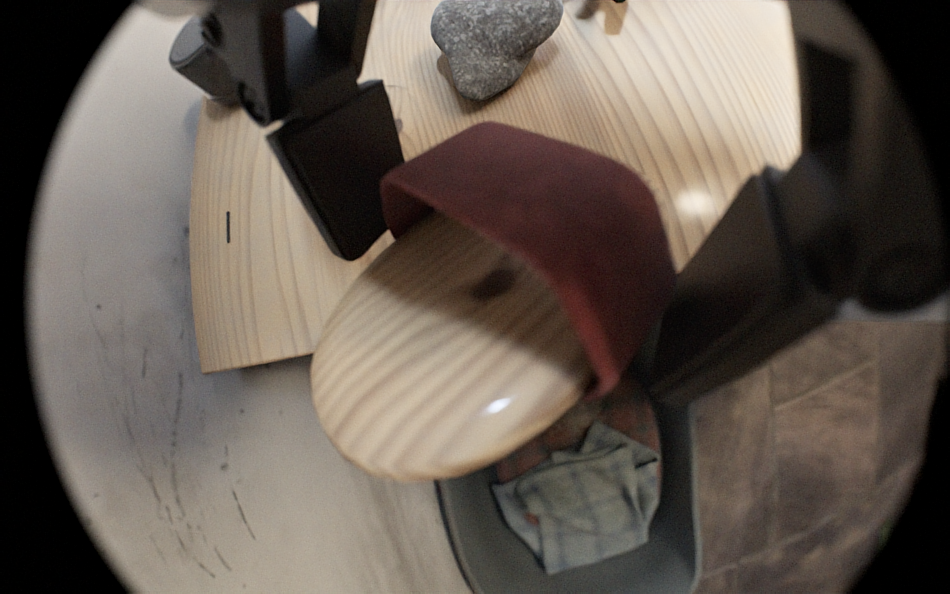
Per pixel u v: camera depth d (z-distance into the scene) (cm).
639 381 68.1
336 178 6.0
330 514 27.4
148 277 15.1
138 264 14.4
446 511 51.8
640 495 60.8
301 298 15.8
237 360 16.2
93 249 11.1
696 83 13.8
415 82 15.6
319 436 30.2
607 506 62.9
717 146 13.6
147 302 14.8
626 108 14.2
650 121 14.0
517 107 14.9
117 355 12.0
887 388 61.1
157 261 15.9
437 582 44.0
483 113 15.1
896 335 61.4
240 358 16.2
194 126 19.4
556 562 63.1
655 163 13.9
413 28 15.9
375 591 28.6
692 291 5.1
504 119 14.9
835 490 62.1
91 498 8.0
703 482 69.2
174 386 15.7
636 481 59.9
